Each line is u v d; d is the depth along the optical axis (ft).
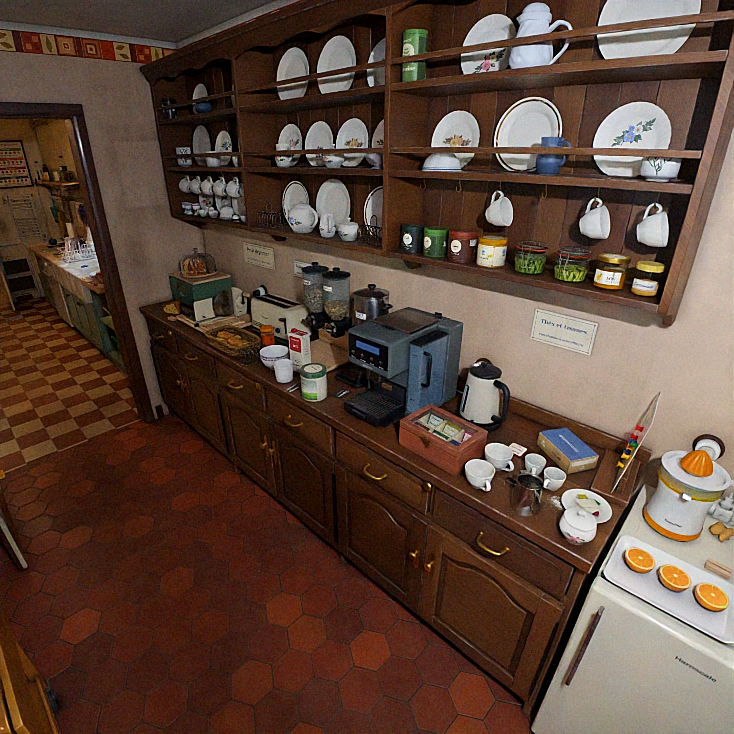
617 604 3.397
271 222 7.615
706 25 3.173
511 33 4.146
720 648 2.991
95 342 13.720
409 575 5.562
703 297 3.849
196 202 9.581
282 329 7.565
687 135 3.512
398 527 5.401
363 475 5.680
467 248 4.755
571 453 4.571
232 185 7.724
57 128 15.856
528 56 3.645
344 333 6.954
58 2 5.878
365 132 5.803
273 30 5.400
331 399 5.958
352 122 5.924
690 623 3.117
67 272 12.946
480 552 4.599
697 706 3.153
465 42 4.473
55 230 20.085
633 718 3.626
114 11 6.423
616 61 3.141
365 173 5.222
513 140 4.510
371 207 6.176
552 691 4.242
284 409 6.442
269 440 7.173
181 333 8.259
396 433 5.230
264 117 6.879
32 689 4.533
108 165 8.318
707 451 4.024
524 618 4.366
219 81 7.788
